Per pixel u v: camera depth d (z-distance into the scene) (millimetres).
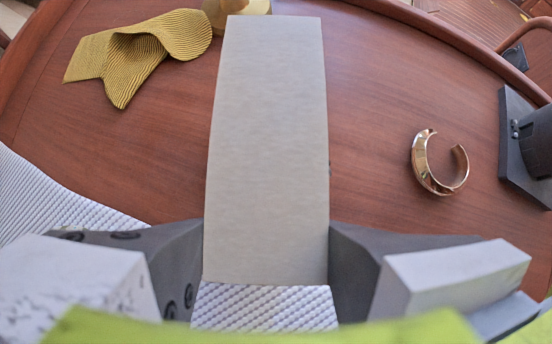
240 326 184
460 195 209
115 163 211
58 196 201
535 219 204
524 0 1184
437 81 233
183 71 229
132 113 220
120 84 215
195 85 226
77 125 218
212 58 232
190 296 63
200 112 220
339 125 220
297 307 188
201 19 227
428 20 225
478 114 227
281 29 99
